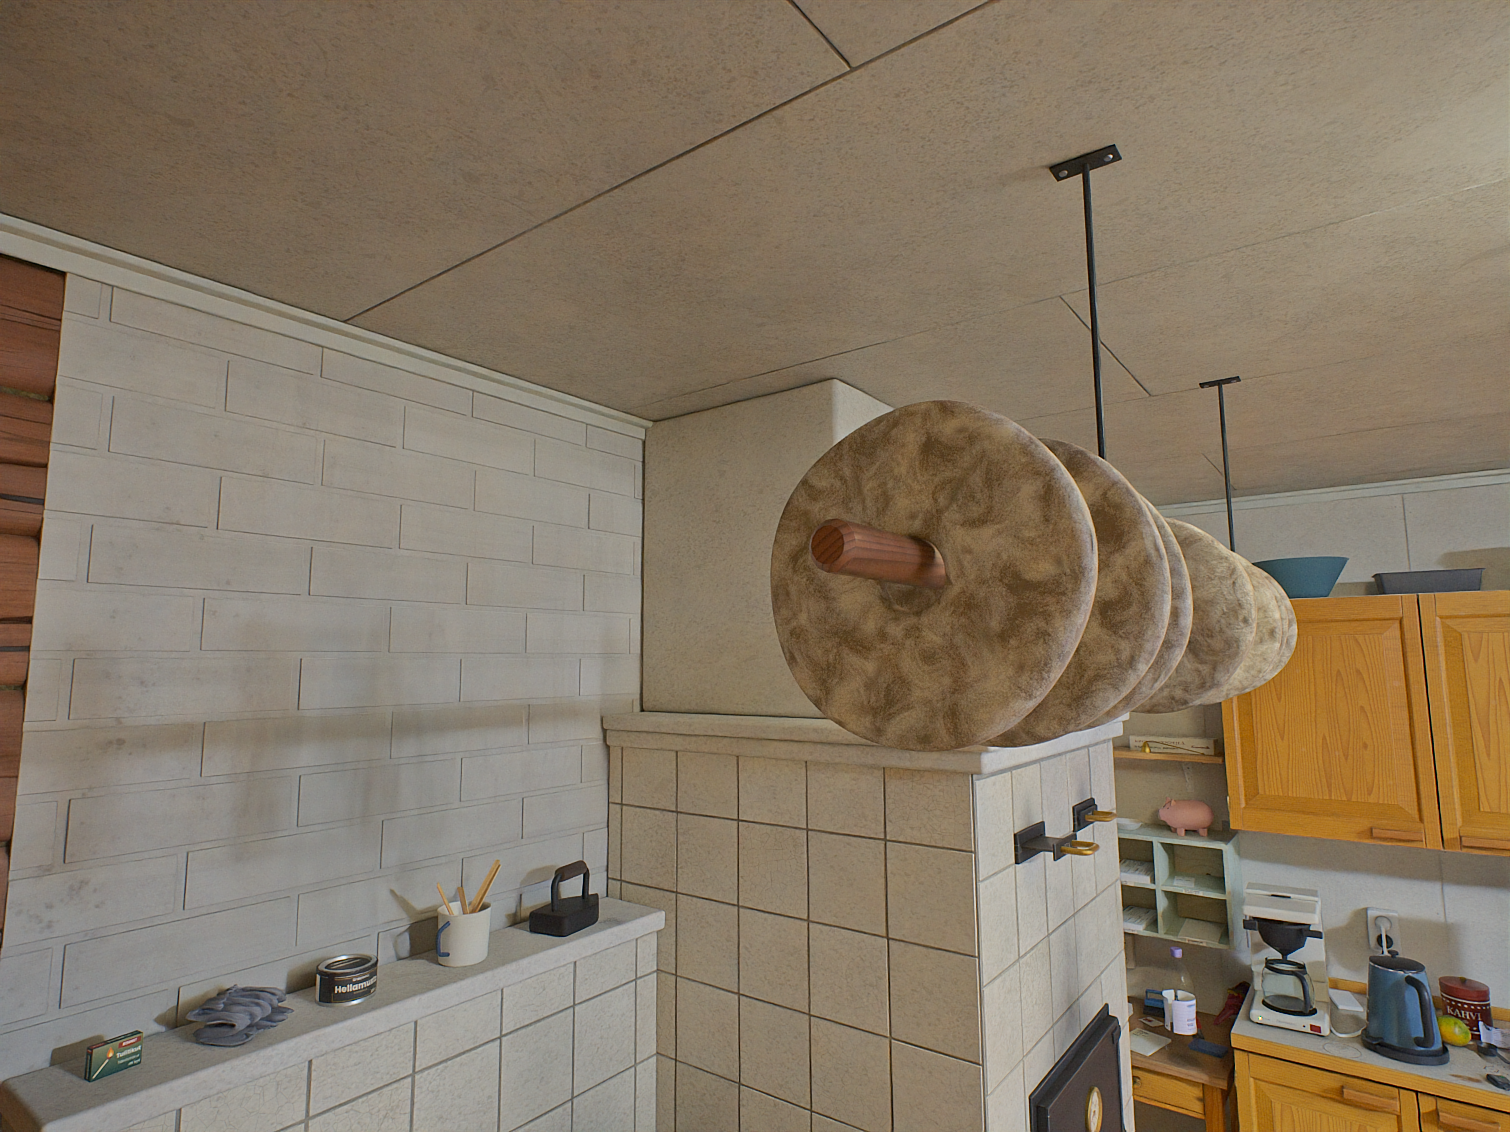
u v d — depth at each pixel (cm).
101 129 86.1
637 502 189.9
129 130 86.3
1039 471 49.8
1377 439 211.2
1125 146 90.0
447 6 70.3
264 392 126.9
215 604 119.4
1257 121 86.0
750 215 103.4
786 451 166.7
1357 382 167.5
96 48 74.8
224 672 119.7
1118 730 187.7
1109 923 178.8
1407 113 84.9
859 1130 134.3
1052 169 93.4
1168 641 70.2
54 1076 98.0
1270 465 238.8
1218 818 282.0
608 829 174.8
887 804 136.4
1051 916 150.6
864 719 55.6
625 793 172.2
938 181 96.4
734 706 168.7
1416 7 71.1
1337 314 134.3
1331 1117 214.6
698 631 176.3
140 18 71.4
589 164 92.6
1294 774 243.9
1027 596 49.6
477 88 80.3
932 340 144.1
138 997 108.7
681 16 71.5
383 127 86.0
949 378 163.5
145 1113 94.3
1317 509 273.1
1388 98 82.6
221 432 121.8
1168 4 70.6
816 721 150.5
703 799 159.6
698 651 175.8
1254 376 163.5
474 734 151.4
